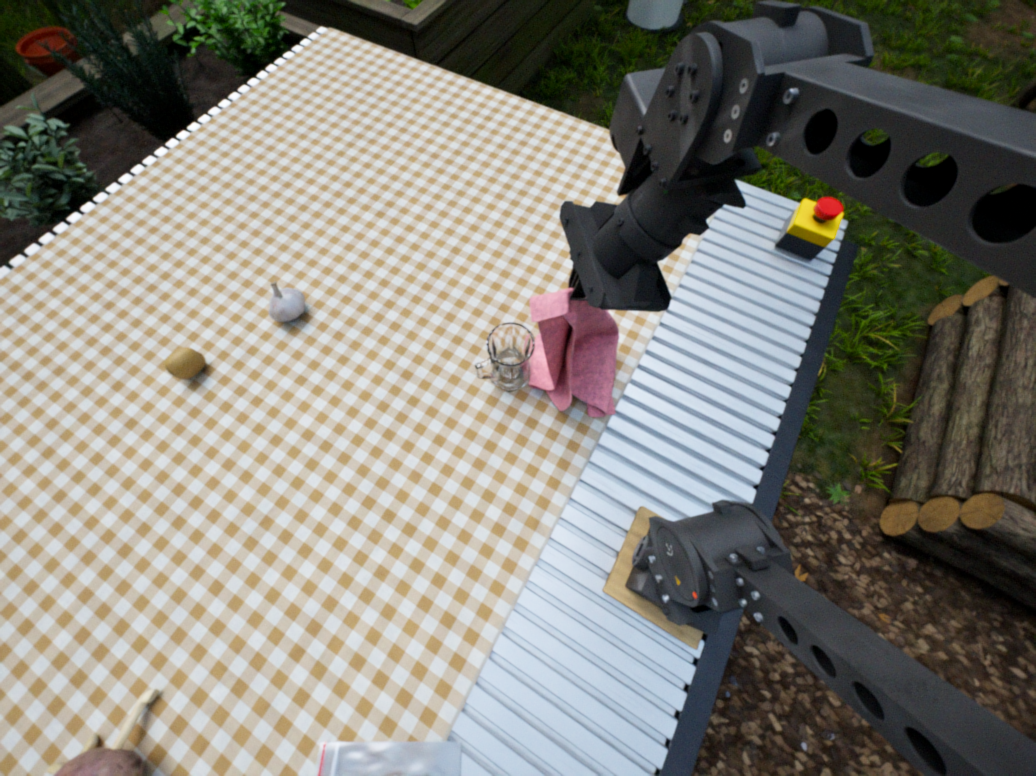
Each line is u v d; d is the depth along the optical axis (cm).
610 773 44.2
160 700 46.1
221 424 59.1
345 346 64.0
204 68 131.8
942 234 14.0
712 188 26.7
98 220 75.0
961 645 113.5
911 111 14.3
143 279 69.5
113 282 69.3
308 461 56.8
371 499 54.7
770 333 64.2
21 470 56.7
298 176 79.0
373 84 90.1
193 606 49.8
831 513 127.8
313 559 51.8
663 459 57.5
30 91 119.8
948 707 19.1
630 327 64.8
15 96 188.8
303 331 65.1
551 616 49.1
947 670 111.3
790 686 110.2
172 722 45.3
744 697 109.4
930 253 167.8
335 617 49.2
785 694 109.5
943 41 225.9
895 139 14.8
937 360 138.7
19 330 65.7
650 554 42.2
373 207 75.6
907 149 14.5
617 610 50.3
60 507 54.6
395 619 49.1
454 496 54.7
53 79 122.0
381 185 77.8
